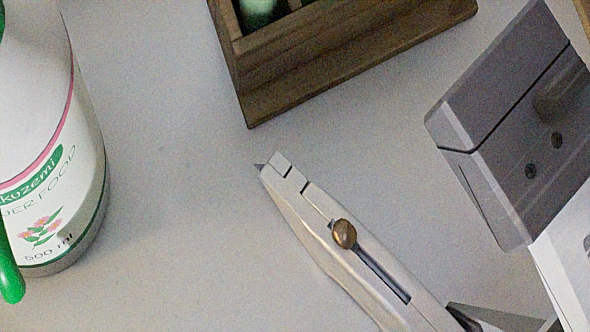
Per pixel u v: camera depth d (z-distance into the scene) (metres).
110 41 0.618
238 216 0.598
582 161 0.351
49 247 0.551
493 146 0.347
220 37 0.606
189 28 0.620
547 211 0.347
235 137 0.607
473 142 0.347
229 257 0.593
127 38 0.618
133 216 0.597
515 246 0.355
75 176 0.522
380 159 0.606
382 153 0.607
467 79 0.349
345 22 0.589
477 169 0.349
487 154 0.347
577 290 0.357
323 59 0.609
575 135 0.352
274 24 0.565
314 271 0.592
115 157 0.604
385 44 0.611
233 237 0.596
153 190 0.600
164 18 0.621
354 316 0.588
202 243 0.595
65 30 0.481
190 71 0.615
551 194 0.348
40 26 0.460
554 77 0.342
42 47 0.458
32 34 0.455
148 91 0.612
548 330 0.438
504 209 0.348
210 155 0.605
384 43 0.611
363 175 0.604
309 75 0.607
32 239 0.534
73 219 0.548
